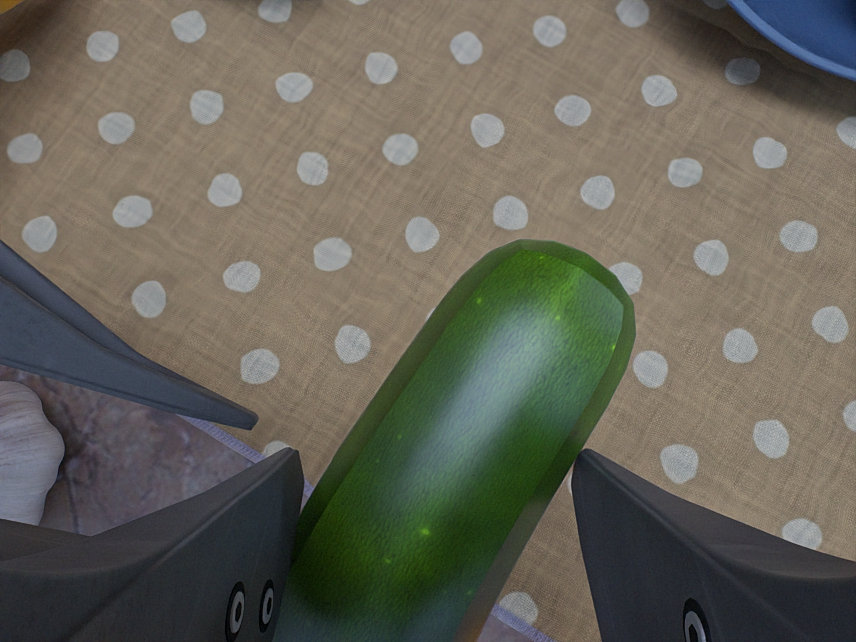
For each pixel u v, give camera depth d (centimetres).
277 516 12.8
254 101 29.6
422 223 28.7
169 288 28.1
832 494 26.9
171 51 30.0
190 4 30.4
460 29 30.3
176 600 8.4
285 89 29.7
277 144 29.3
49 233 28.5
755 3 26.8
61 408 27.3
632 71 30.0
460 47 30.1
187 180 28.9
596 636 26.0
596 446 27.2
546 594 26.2
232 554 10.4
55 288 15.2
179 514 9.7
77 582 6.4
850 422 27.4
